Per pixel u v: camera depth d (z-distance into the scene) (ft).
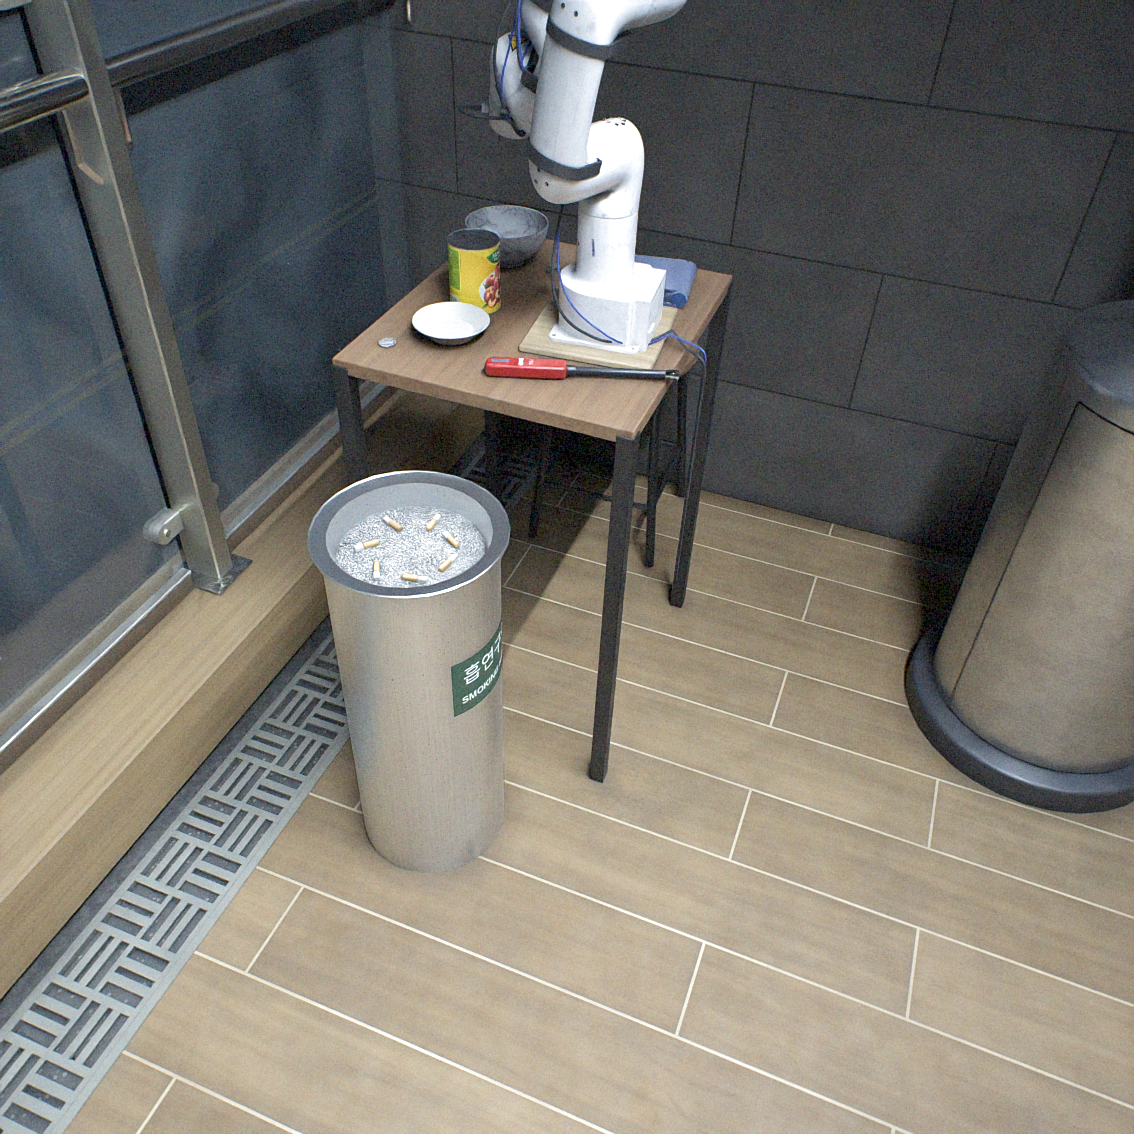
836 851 5.364
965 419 6.642
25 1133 4.216
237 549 6.174
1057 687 5.230
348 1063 4.460
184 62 4.633
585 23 3.485
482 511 4.337
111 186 4.425
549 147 3.834
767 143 6.051
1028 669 5.283
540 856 5.275
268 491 6.392
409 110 6.780
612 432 4.148
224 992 4.681
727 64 5.870
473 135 6.716
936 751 5.904
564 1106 4.355
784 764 5.790
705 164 6.262
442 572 4.157
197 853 5.268
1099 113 5.352
